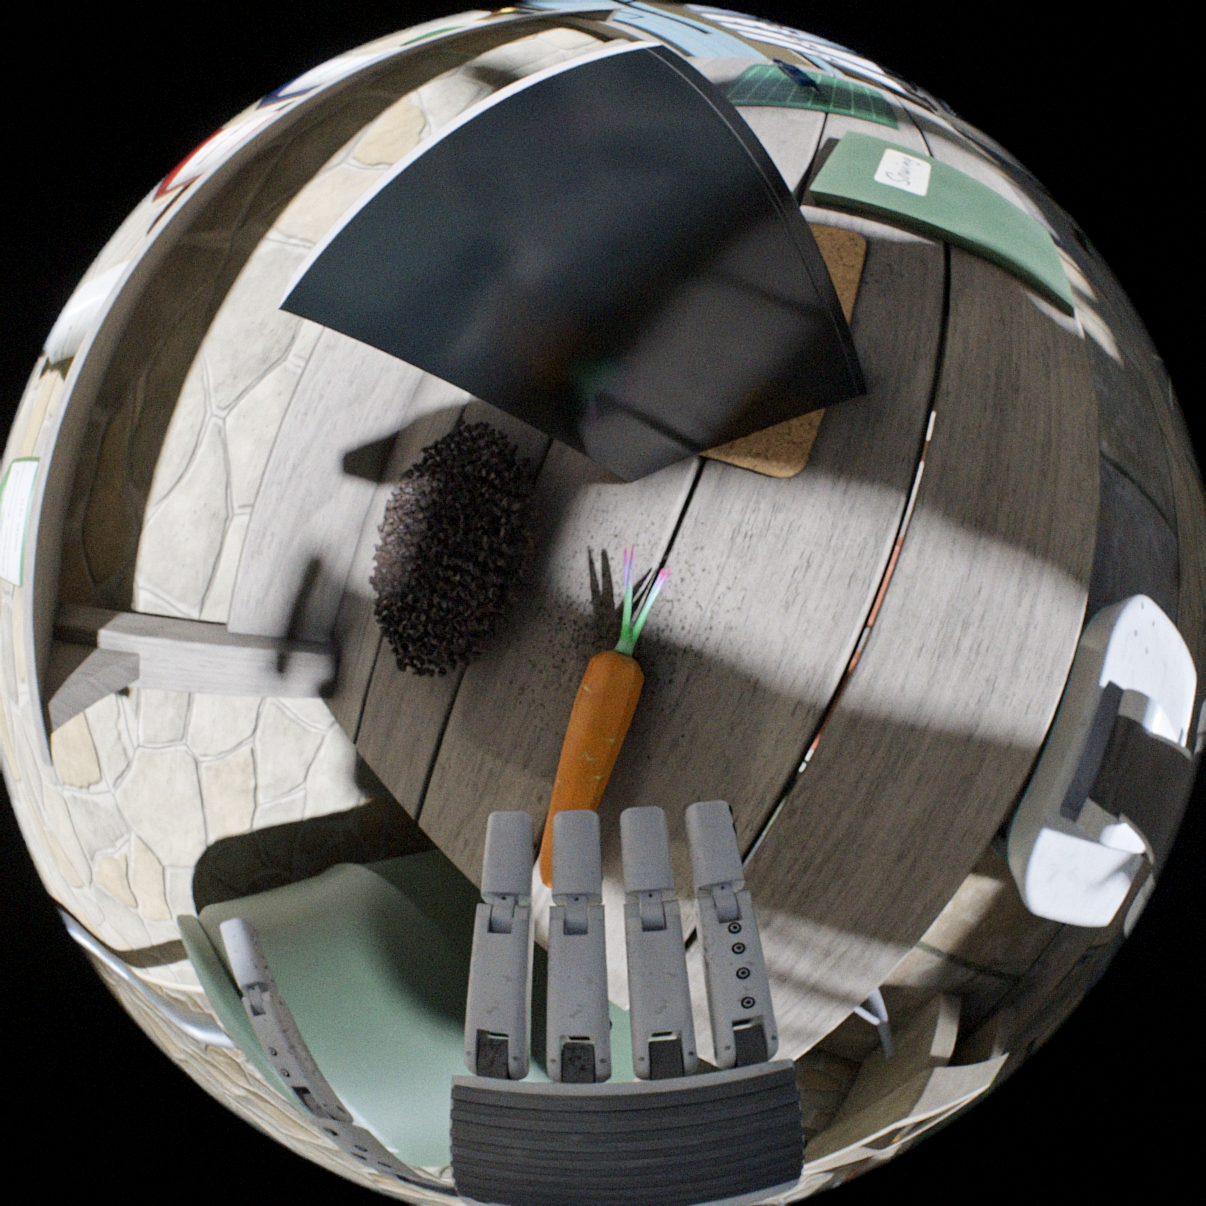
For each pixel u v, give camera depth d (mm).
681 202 104
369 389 396
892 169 171
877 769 196
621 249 122
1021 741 155
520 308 143
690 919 235
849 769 203
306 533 408
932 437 192
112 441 228
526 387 185
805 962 195
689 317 156
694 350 175
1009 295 151
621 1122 55
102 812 277
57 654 173
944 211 155
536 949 436
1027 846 435
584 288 138
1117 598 575
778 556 234
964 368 179
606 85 58
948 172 136
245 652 368
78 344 72
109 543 262
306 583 426
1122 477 540
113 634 248
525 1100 61
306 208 266
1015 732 158
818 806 209
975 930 673
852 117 185
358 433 408
